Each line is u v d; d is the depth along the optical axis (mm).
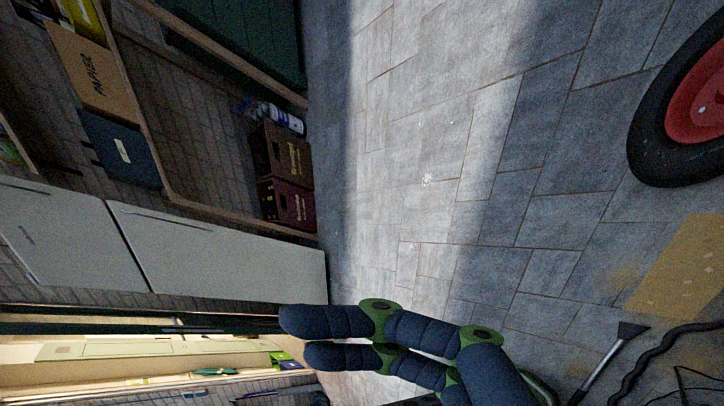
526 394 59
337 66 1240
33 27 1082
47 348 2529
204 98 1458
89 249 1199
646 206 695
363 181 1397
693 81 540
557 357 1011
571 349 963
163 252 1357
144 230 1271
